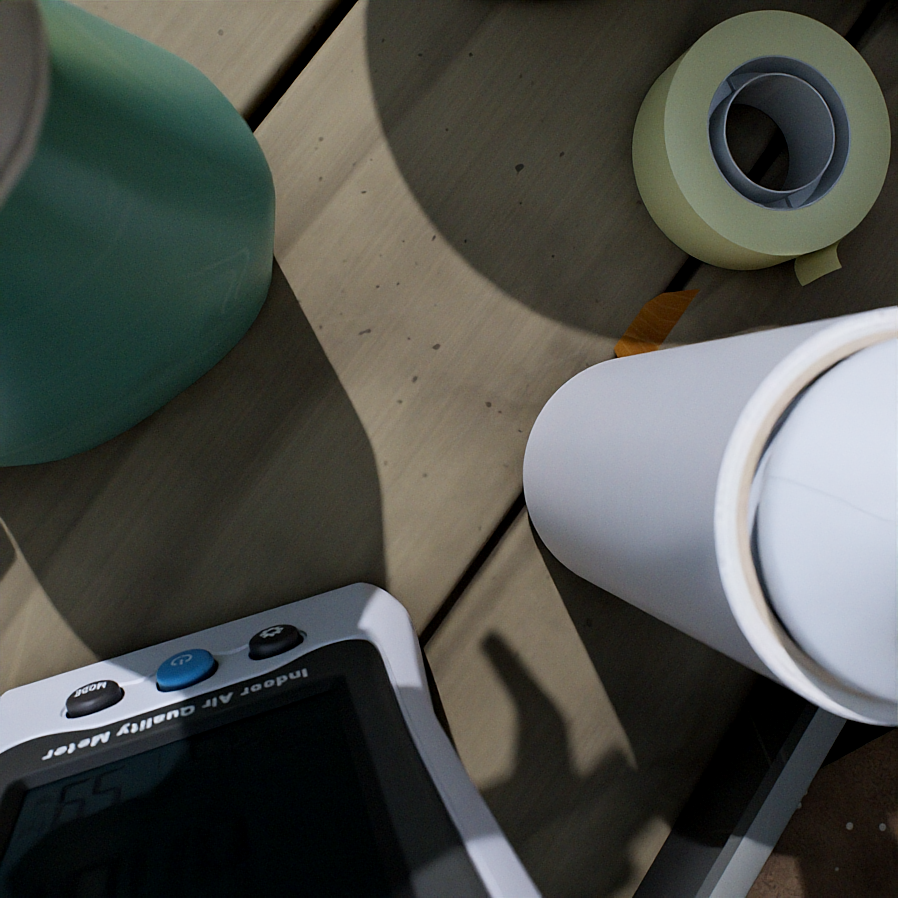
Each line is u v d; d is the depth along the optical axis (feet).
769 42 0.719
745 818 0.630
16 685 0.676
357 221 0.723
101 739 0.542
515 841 0.744
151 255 0.379
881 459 0.359
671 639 0.769
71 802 0.491
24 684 0.677
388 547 0.726
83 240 0.322
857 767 0.651
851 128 0.731
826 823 0.647
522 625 0.746
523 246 0.747
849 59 0.731
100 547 0.687
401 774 0.430
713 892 0.616
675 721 0.769
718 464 0.400
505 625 0.743
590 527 0.569
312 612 0.662
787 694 0.713
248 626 0.665
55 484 0.682
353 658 0.568
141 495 0.693
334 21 0.761
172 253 0.396
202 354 0.583
